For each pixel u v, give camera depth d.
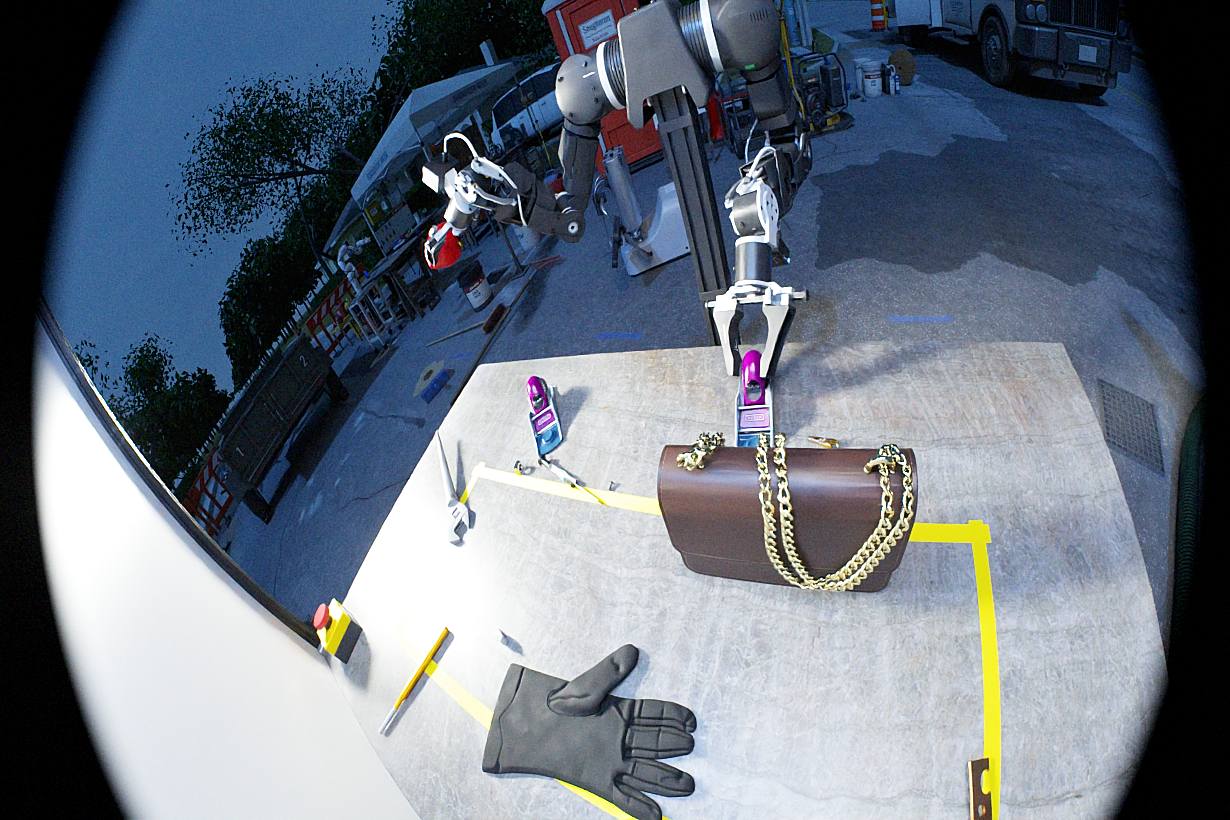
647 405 0.607
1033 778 0.123
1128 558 0.137
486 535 0.575
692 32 0.443
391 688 0.449
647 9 0.436
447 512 0.651
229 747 0.148
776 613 0.339
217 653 0.223
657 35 0.457
